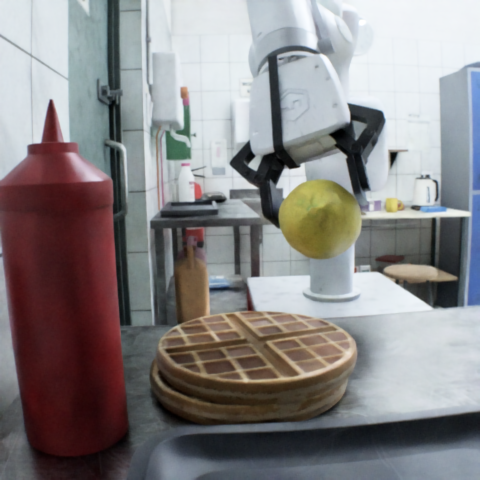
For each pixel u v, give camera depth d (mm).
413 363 432
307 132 438
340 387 365
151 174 1735
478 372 397
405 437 291
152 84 1672
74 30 1048
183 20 3157
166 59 1663
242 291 2197
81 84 1127
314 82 455
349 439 292
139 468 256
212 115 3243
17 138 447
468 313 566
